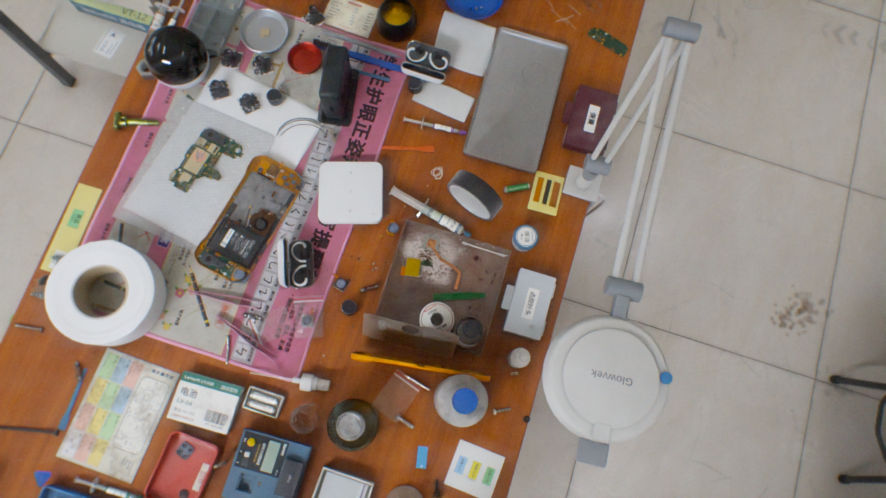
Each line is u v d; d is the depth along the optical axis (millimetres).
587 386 644
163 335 984
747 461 1731
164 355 980
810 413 1769
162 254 1011
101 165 1038
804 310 1831
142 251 1010
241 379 979
